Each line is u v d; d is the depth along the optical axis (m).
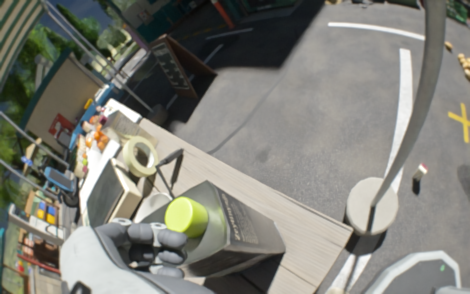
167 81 2.974
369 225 0.584
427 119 0.693
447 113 0.592
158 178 0.499
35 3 0.531
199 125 1.788
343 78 1.202
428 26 0.083
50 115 4.753
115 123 0.468
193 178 0.429
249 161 1.280
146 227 0.097
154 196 0.377
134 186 0.510
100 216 0.439
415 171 0.651
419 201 0.572
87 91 5.682
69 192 2.494
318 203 0.903
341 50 1.349
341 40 1.411
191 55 1.833
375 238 0.641
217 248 0.127
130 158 0.440
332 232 0.229
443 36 0.072
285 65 1.613
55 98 4.739
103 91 2.302
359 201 0.660
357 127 0.977
